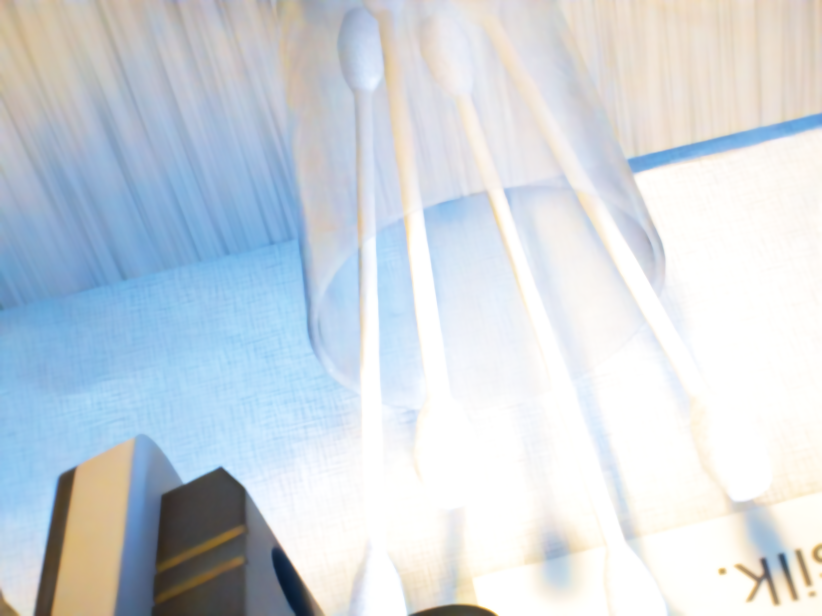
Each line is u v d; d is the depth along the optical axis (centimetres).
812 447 42.8
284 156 44.4
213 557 13.6
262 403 45.5
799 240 46.0
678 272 46.0
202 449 45.0
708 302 45.4
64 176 43.5
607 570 35.3
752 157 47.6
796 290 45.2
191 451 45.1
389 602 33.5
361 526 43.3
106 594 13.0
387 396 45.2
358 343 46.1
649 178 47.7
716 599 40.8
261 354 46.3
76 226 44.9
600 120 45.3
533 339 45.5
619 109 45.2
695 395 32.3
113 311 47.7
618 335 45.2
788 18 43.9
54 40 40.4
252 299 47.3
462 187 46.3
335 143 44.3
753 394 43.8
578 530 42.5
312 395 45.5
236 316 47.1
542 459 43.6
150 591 13.6
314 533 43.4
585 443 36.5
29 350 47.4
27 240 44.9
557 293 46.1
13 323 47.9
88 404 46.2
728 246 46.2
